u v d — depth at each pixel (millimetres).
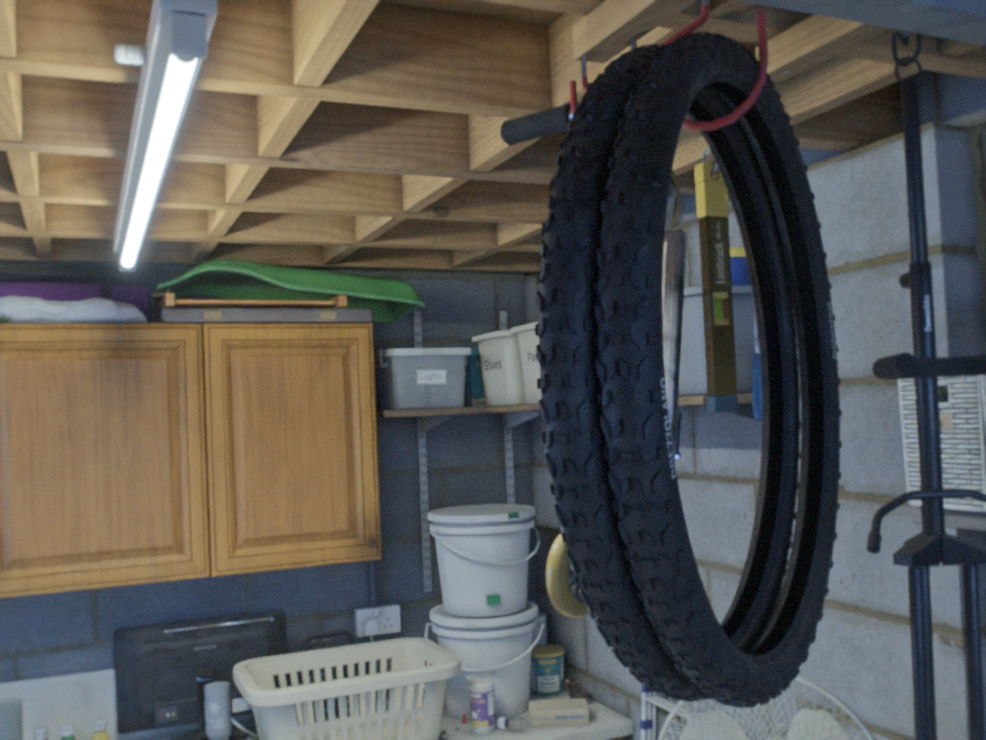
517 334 2936
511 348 2955
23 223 2296
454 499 3276
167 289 2700
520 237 2681
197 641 2773
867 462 1809
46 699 2718
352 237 2634
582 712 2799
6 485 2439
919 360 1035
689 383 2090
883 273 1764
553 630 3281
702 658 747
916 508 1554
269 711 2455
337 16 1140
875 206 1779
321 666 2812
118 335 2562
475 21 1494
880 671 1789
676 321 1149
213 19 1021
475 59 1491
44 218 2293
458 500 3282
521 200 2406
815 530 1158
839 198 1863
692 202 2532
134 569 2549
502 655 2869
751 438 2286
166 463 2599
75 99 1619
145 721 2714
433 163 1883
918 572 1040
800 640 974
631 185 697
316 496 2763
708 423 2442
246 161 1753
